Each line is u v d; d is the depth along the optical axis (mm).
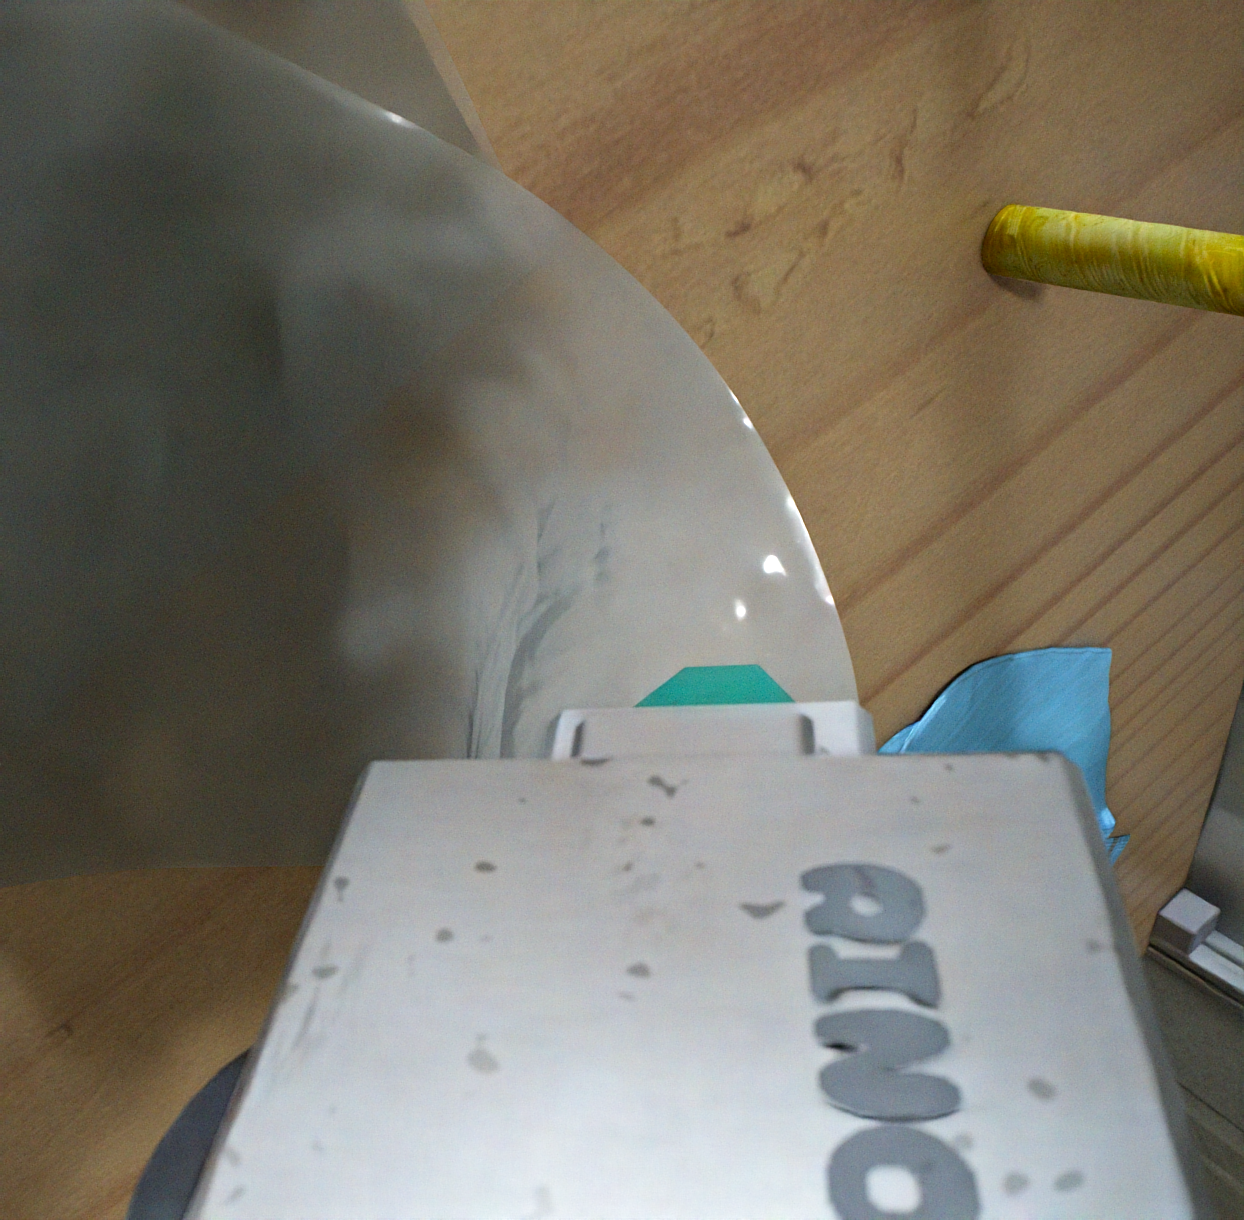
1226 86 249
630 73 169
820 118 193
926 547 289
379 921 59
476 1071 50
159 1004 230
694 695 103
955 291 239
